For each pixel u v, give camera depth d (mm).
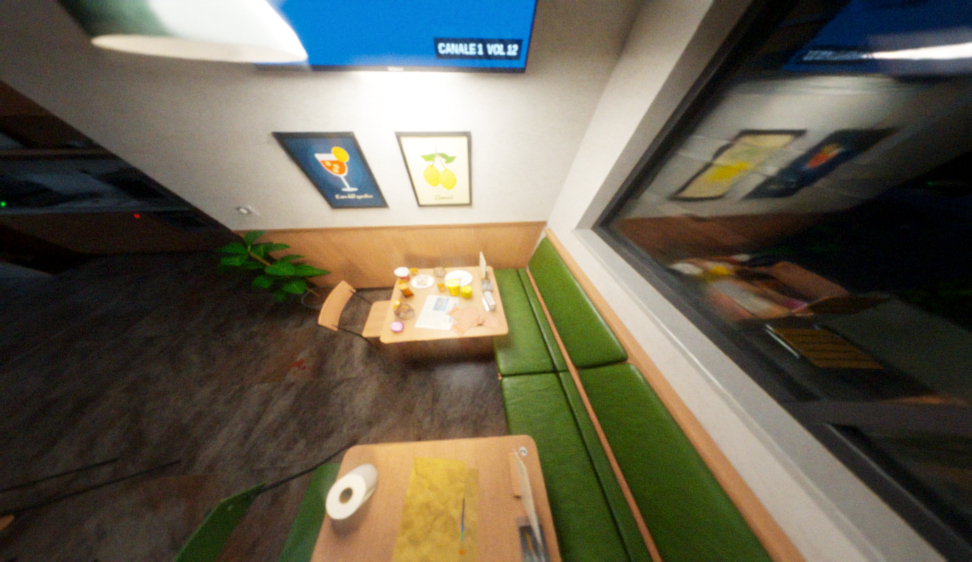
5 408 1330
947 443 927
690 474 551
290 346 1669
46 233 2162
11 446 1186
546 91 791
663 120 661
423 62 652
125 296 2083
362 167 997
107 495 1041
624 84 704
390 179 1069
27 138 1820
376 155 958
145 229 2235
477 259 1775
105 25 223
